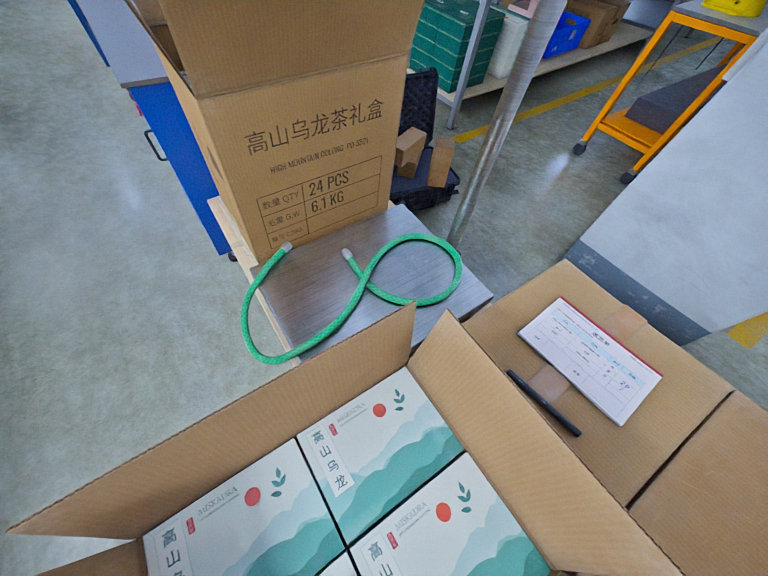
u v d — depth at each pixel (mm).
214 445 382
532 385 548
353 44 595
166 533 431
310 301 742
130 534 404
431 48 2014
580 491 351
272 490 462
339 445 499
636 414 532
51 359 1138
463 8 1891
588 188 1844
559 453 358
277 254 789
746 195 932
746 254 983
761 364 1258
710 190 984
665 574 307
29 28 2628
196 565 414
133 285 1326
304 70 587
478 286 789
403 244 856
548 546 418
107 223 1515
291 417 449
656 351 599
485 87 2122
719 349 1286
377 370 511
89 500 317
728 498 473
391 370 548
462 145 2040
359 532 439
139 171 1742
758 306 1013
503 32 2055
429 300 738
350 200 921
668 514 457
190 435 341
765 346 1304
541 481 393
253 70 538
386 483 473
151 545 424
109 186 1661
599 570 366
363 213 997
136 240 1465
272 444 471
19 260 1371
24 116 1960
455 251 828
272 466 479
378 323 416
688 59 2922
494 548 437
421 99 1605
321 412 496
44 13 2810
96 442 997
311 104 644
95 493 315
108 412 1046
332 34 557
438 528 446
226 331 1228
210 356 1168
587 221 1683
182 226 1528
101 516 345
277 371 1148
